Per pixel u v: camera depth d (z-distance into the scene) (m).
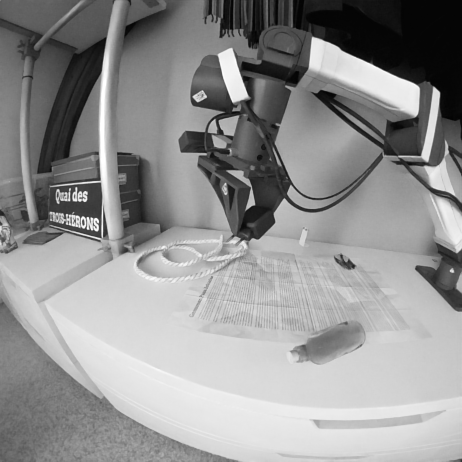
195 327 0.247
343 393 0.145
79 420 0.389
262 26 0.200
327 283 0.351
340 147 0.504
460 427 0.099
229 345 0.220
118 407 0.372
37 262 0.372
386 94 0.170
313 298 0.309
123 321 0.244
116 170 0.409
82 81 0.610
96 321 0.234
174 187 0.704
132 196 0.667
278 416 0.157
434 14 0.091
